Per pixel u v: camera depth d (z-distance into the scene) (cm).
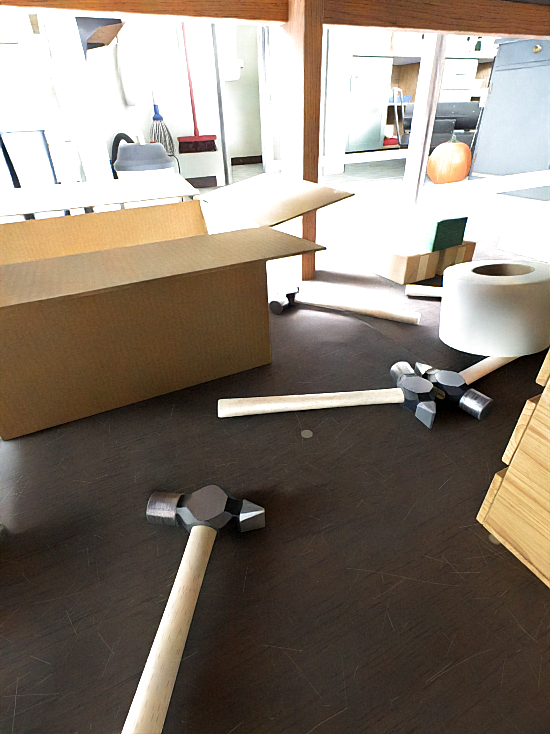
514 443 29.4
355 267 92.7
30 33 155.1
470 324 54.6
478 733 23.3
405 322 66.1
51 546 34.4
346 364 57.5
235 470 41.1
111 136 250.5
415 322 65.0
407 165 128.1
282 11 64.1
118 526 35.9
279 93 335.1
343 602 29.7
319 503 37.3
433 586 30.5
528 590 30.0
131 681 26.0
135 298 44.6
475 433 44.6
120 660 27.0
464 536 34.0
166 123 260.3
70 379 45.9
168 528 35.6
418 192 130.7
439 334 62.9
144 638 28.1
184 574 29.7
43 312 41.0
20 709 24.9
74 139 201.8
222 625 28.7
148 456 43.2
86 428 47.4
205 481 40.0
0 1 50.0
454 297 55.7
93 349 45.3
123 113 247.4
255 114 395.7
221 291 49.0
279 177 66.5
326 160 236.5
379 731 23.5
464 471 40.0
